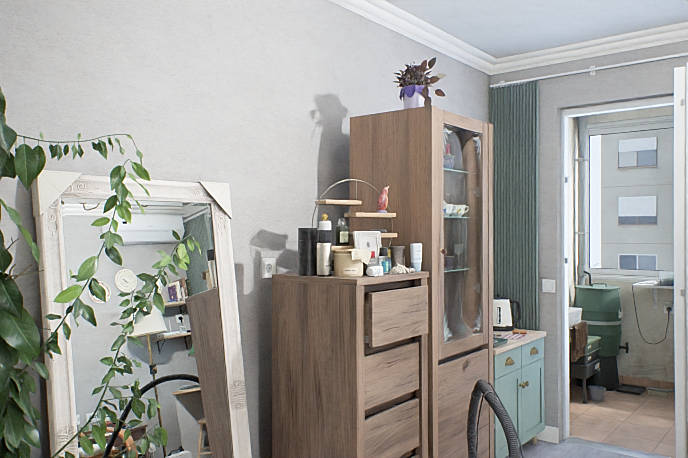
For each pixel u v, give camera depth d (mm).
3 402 1519
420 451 2545
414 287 2432
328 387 2264
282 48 2711
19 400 1530
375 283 2269
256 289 2584
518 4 3262
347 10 3083
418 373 2540
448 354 2691
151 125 2182
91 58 2006
